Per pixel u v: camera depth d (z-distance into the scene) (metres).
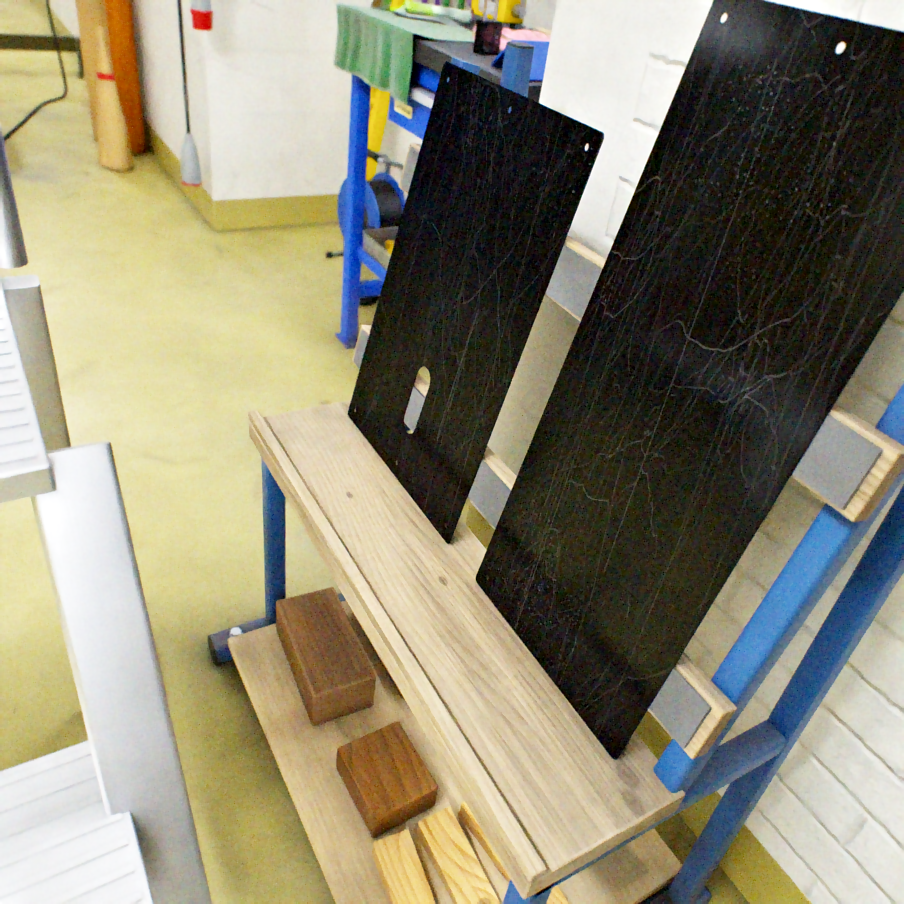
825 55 0.553
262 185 2.839
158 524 1.575
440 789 1.124
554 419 0.792
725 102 0.619
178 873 0.628
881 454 0.534
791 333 0.580
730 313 0.622
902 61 0.511
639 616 0.709
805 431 0.573
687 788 0.732
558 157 0.776
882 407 0.787
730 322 0.622
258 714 1.193
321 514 0.951
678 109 0.656
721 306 0.628
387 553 0.931
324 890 1.050
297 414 1.143
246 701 1.270
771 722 0.836
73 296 2.304
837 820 0.944
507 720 0.762
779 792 1.016
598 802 0.704
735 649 0.659
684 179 0.654
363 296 2.218
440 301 0.951
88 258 2.522
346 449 1.088
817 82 0.558
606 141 1.044
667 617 0.683
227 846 1.080
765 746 0.811
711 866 0.983
